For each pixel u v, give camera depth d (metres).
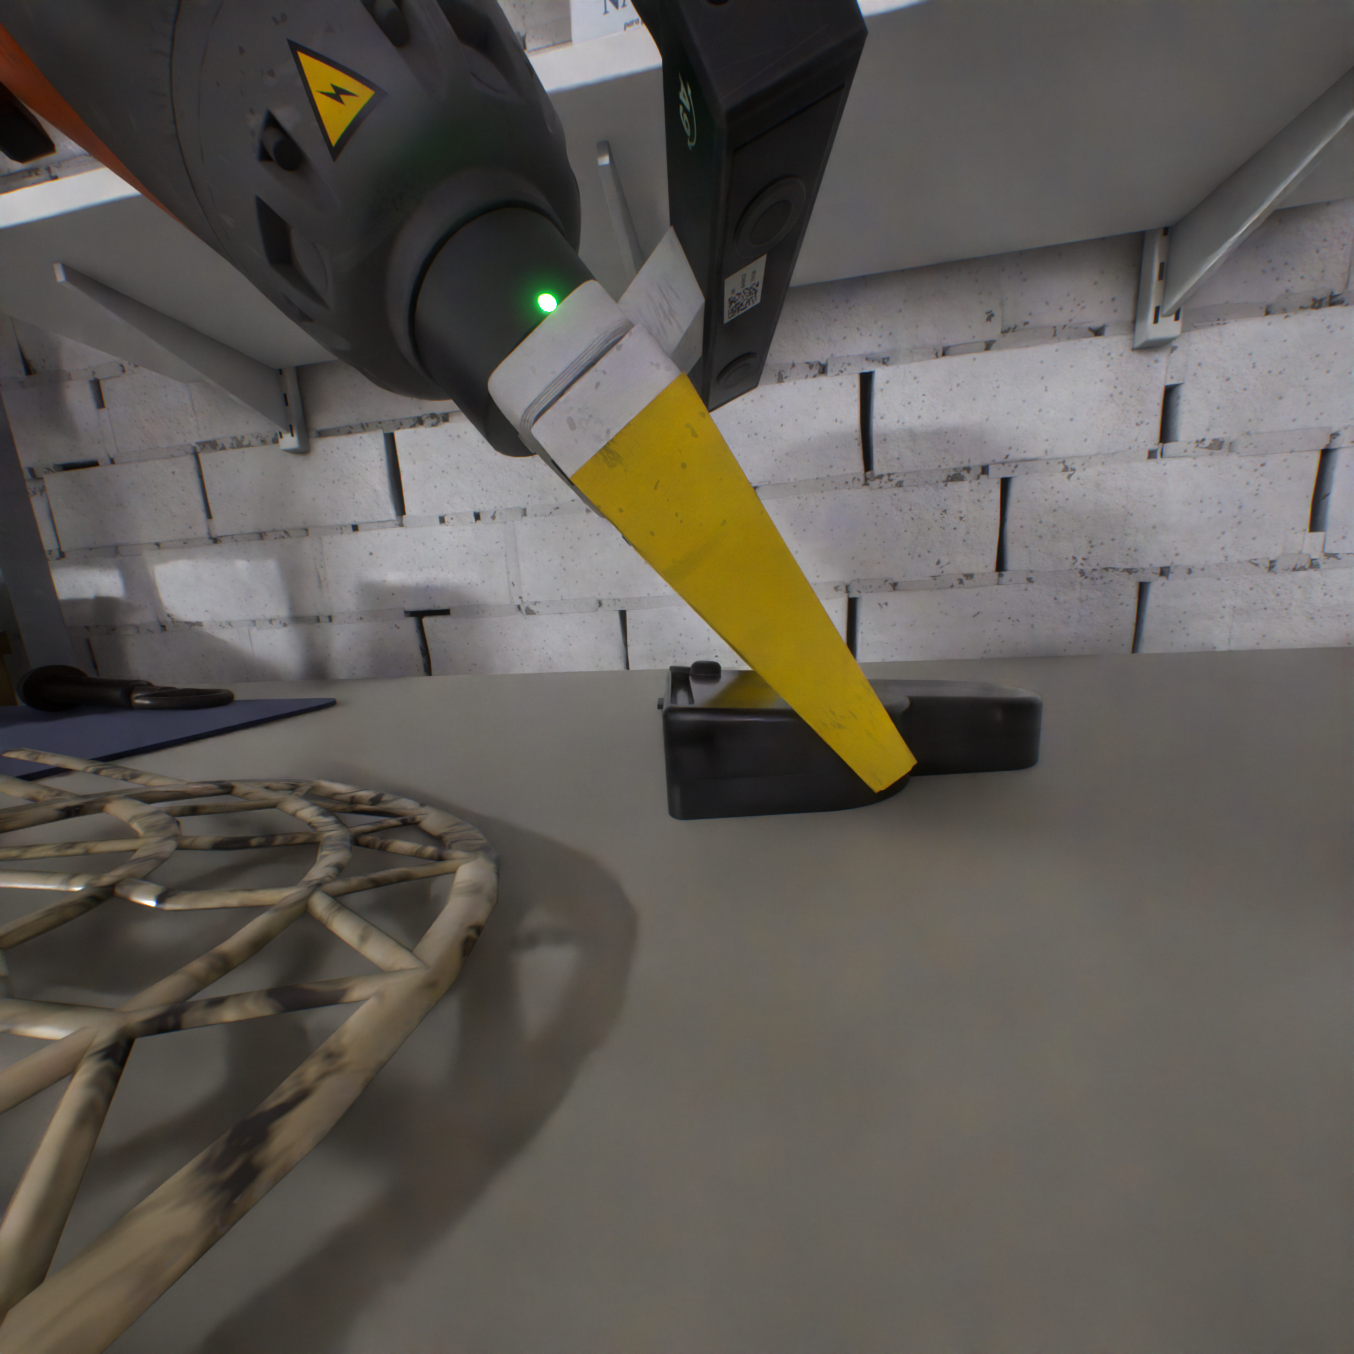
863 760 0.114
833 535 0.442
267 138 0.094
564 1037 0.062
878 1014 0.063
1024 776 0.139
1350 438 0.369
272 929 0.068
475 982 0.072
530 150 0.115
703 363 0.157
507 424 0.137
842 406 0.421
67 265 0.332
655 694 0.305
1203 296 0.369
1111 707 0.212
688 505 0.092
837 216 0.325
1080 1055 0.056
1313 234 0.353
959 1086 0.053
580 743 0.200
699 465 0.090
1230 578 0.399
